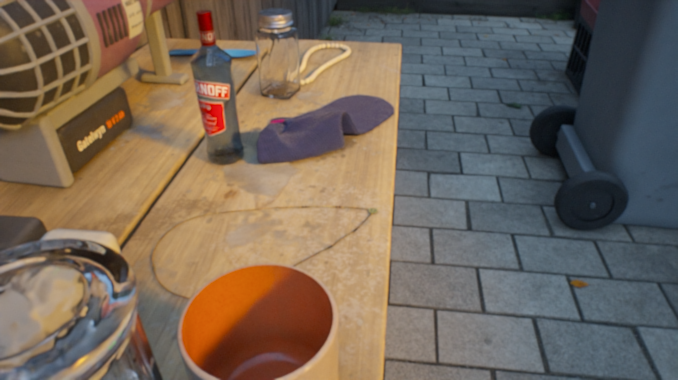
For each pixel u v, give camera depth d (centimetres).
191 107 62.9
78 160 48.3
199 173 49.5
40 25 38.4
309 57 79.1
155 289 36.1
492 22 331.3
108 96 52.6
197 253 39.4
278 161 50.3
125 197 46.0
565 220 140.7
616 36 131.0
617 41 130.2
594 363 104.5
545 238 139.8
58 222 42.7
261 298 28.4
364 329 33.1
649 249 135.6
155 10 61.4
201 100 46.6
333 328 23.1
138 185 47.7
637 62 117.9
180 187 47.4
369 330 33.0
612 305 118.5
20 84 37.8
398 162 174.9
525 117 206.6
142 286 36.3
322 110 61.2
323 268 38.0
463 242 138.1
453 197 156.8
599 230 143.0
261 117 60.4
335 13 348.0
